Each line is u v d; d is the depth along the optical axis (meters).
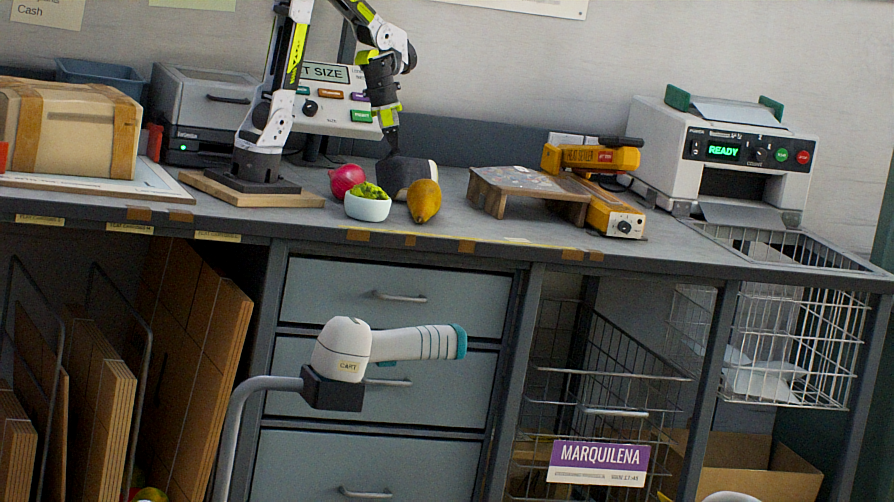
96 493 4.841
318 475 4.991
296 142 5.502
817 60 5.927
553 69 5.705
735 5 5.818
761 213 5.585
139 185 4.800
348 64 5.462
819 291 5.506
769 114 5.668
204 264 5.042
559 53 5.700
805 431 5.744
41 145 4.725
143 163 5.013
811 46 5.912
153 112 5.081
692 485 5.248
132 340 5.414
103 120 4.772
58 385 4.793
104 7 5.320
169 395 5.100
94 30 5.325
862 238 6.095
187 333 5.064
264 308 4.823
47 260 5.421
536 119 5.723
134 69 5.253
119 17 5.336
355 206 4.882
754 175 5.637
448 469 5.085
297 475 4.975
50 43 5.301
